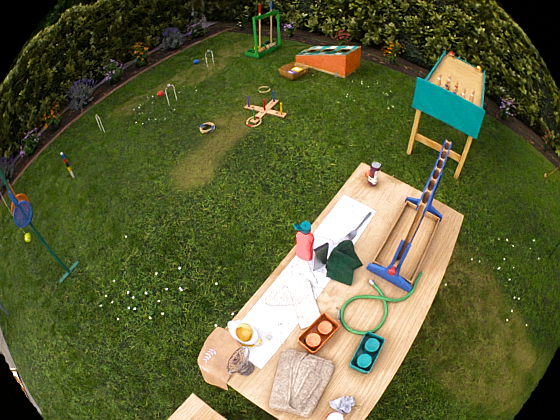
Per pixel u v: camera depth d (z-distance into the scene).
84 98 3.498
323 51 3.756
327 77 3.536
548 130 2.501
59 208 2.479
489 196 2.317
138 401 1.454
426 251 1.311
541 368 1.163
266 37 4.652
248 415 1.448
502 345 1.492
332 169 2.557
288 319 1.200
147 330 1.772
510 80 2.887
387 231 1.431
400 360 1.053
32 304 1.818
